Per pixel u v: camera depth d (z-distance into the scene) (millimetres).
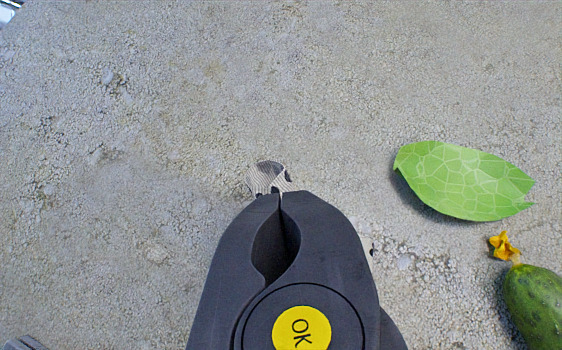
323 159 292
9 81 354
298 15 345
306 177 288
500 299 244
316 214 144
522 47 308
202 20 355
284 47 334
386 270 258
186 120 318
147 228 287
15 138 330
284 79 322
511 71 301
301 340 88
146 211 292
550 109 286
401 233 265
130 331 262
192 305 263
